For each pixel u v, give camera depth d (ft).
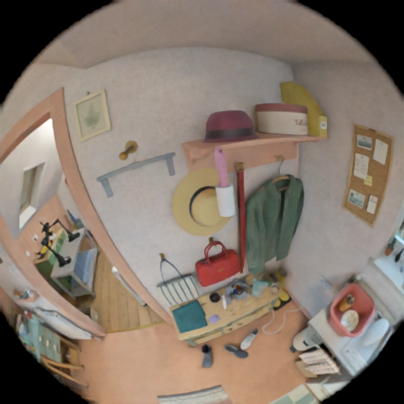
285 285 5.031
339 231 2.528
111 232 2.371
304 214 3.525
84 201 1.930
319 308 3.272
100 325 4.009
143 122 1.840
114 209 2.232
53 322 2.307
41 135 3.263
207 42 1.325
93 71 1.131
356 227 2.063
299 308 4.248
